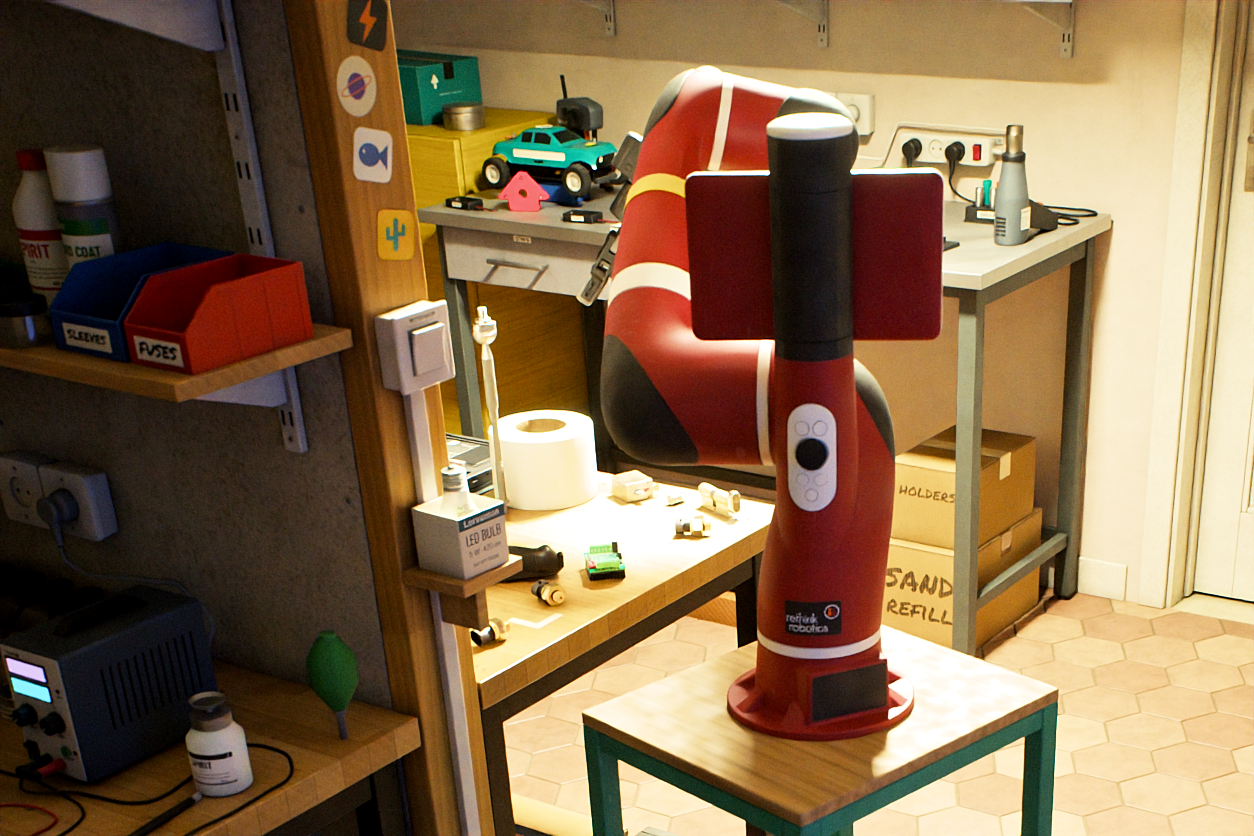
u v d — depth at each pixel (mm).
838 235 1840
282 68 1895
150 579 2315
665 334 2014
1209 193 4017
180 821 1993
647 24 4563
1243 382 4241
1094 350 4288
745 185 1869
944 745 2011
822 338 1880
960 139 4208
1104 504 4438
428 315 2010
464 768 2276
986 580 4235
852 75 4328
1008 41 4099
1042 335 4341
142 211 2093
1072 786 3698
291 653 2286
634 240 2084
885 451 1993
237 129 1946
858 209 1867
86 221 1947
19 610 2365
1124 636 4327
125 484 2318
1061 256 4026
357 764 2135
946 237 3978
